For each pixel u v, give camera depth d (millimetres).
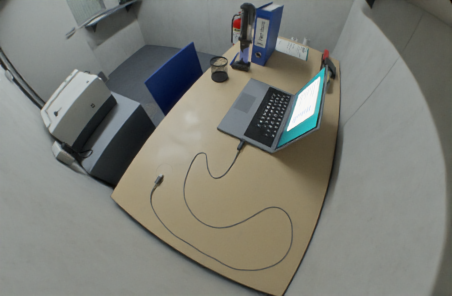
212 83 711
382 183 238
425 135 132
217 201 492
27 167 176
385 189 221
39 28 502
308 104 454
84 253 159
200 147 572
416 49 132
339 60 877
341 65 807
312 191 494
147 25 1872
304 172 524
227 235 447
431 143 114
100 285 123
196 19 1555
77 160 621
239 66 726
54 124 429
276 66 771
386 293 85
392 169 217
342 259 247
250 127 586
